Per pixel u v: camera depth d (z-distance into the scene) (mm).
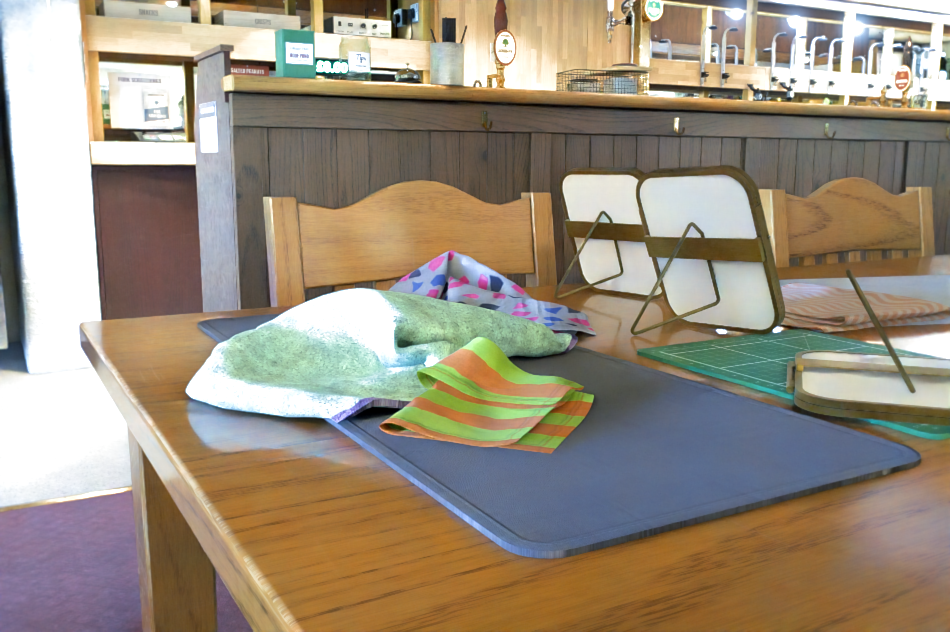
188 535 769
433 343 546
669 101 3146
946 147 4112
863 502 371
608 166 3179
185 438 454
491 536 333
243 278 2577
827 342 687
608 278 928
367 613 279
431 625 272
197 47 3997
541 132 3000
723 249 697
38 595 1831
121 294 3916
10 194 4017
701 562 315
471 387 513
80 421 3052
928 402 484
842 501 372
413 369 538
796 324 766
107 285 3882
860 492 383
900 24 6646
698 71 5446
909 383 495
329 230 977
